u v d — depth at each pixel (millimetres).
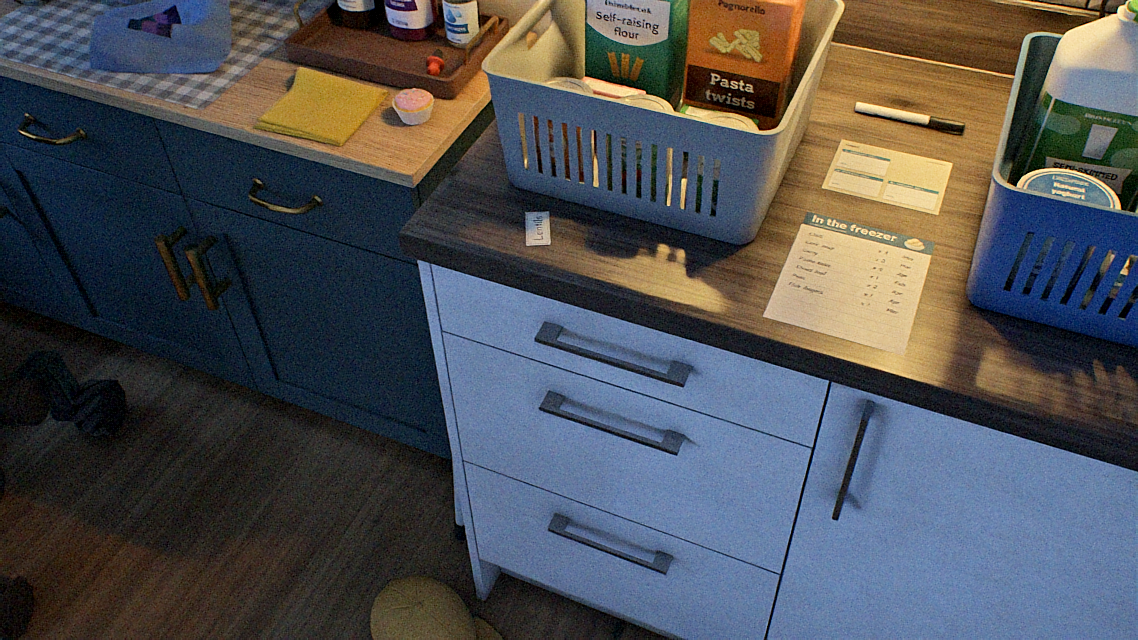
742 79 1204
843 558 1280
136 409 2167
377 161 1418
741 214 1098
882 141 1275
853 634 1391
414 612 1679
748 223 1108
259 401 2175
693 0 1164
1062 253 1002
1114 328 1005
